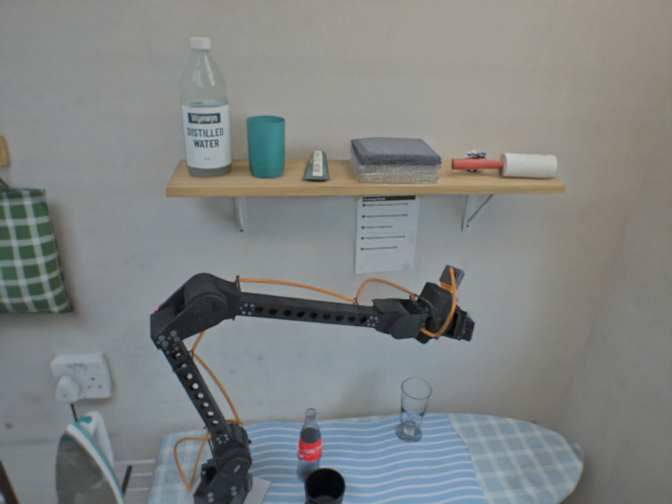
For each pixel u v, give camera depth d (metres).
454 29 0.953
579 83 1.043
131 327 1.154
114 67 0.892
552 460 1.220
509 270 1.246
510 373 1.421
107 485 0.971
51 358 1.160
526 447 1.255
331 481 1.074
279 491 1.107
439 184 0.921
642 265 1.189
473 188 0.931
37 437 1.266
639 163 1.158
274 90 0.955
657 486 1.151
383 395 1.383
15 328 1.109
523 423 1.330
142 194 1.010
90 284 1.087
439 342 1.323
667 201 1.107
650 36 1.018
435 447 1.241
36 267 0.968
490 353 1.371
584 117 1.081
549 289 1.296
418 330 0.987
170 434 1.330
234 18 0.886
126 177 0.989
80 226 1.022
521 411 1.506
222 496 0.994
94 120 0.929
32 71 0.874
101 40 0.869
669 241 1.105
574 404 1.474
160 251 1.076
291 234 1.105
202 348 1.213
